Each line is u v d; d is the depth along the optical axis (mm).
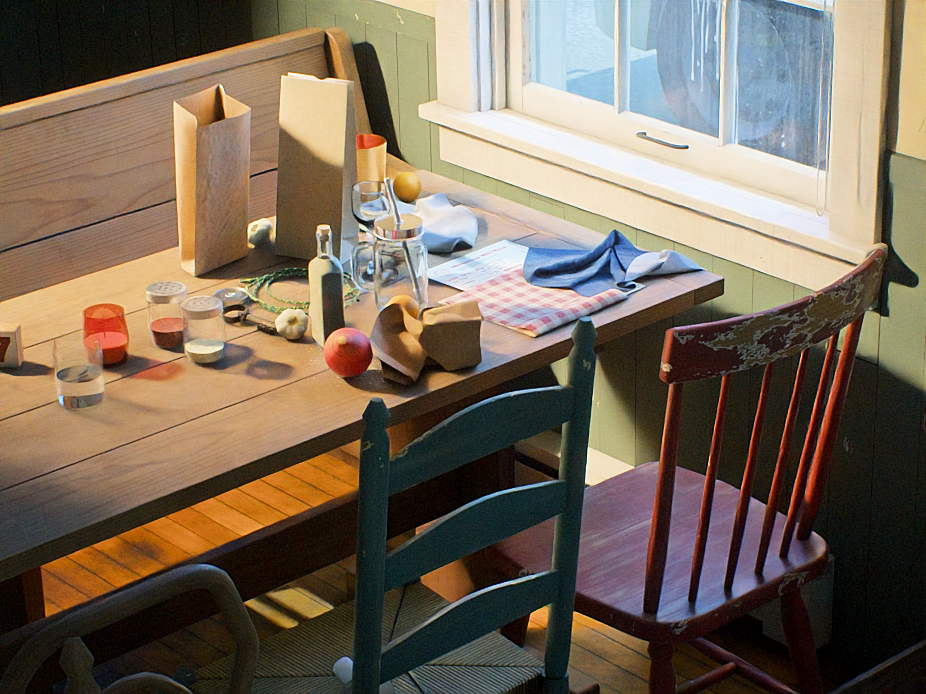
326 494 4807
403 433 4803
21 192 4229
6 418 3412
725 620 3501
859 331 3491
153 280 3867
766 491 4209
